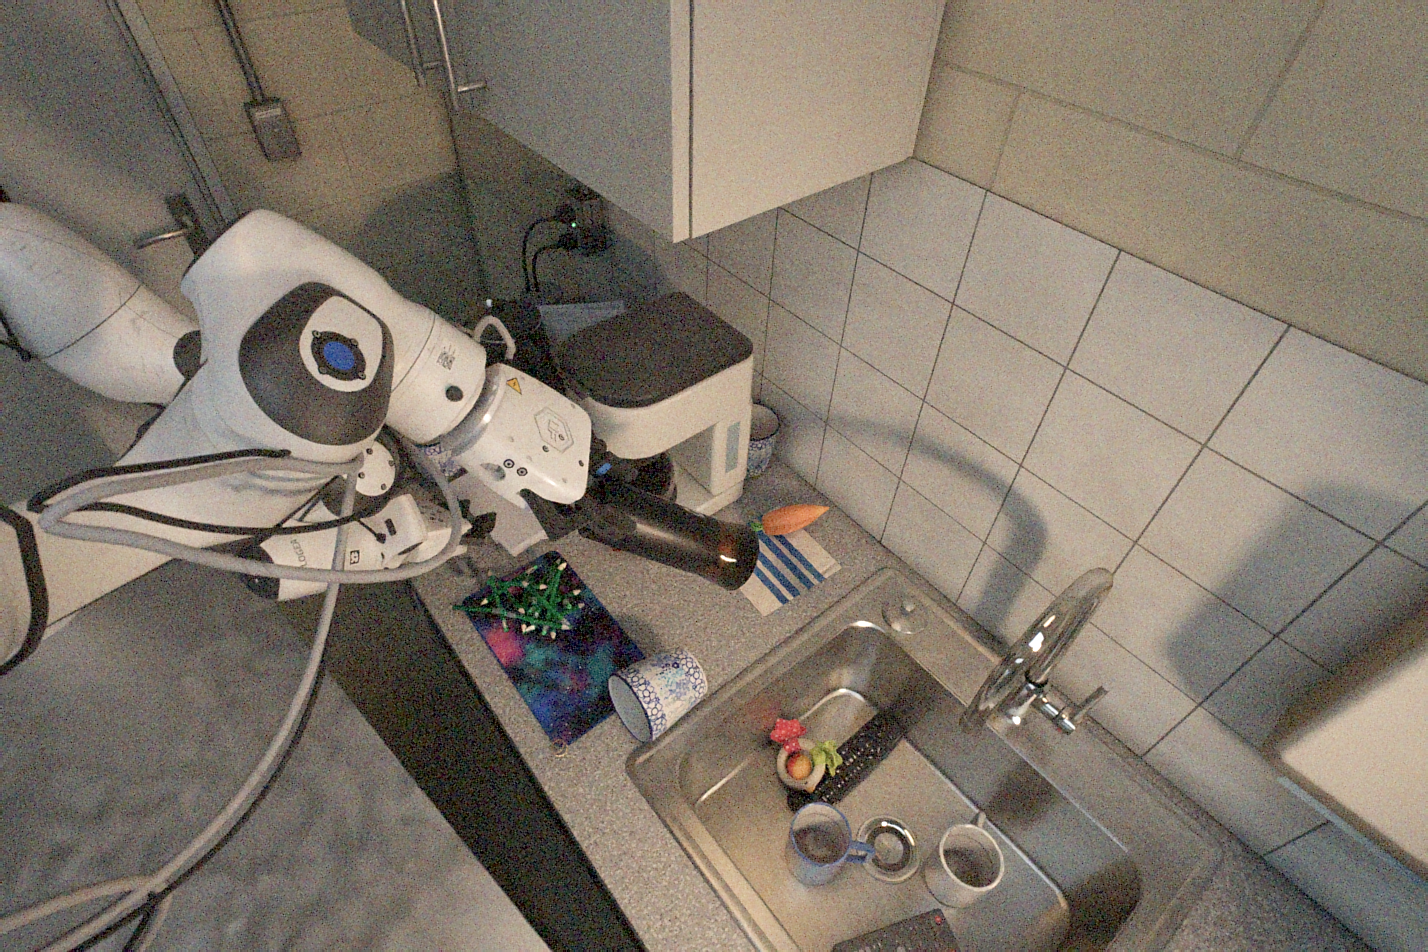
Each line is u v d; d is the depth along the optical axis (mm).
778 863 997
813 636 1052
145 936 424
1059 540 884
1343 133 520
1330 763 617
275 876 790
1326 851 785
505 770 1804
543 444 572
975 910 961
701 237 1187
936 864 937
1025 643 671
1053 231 716
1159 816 885
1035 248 739
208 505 428
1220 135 576
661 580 1117
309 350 401
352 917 765
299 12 1495
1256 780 813
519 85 753
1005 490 917
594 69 634
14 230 605
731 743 1021
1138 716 908
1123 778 916
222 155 1552
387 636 2057
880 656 1094
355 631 2066
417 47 828
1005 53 679
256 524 455
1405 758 568
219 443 400
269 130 1547
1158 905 817
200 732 899
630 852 847
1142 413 728
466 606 1061
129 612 1016
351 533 870
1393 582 618
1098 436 778
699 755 971
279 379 387
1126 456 763
